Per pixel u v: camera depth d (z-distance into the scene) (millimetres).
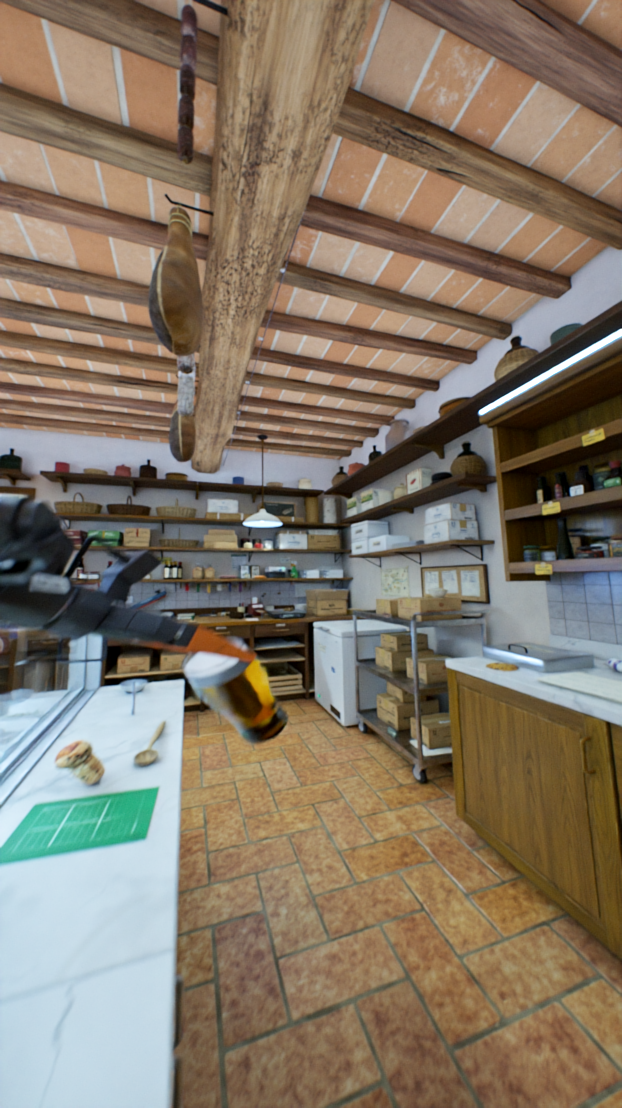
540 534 1759
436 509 2213
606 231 1410
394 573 3068
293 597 3872
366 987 925
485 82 1021
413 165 1226
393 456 2727
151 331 1990
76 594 315
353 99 1029
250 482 3902
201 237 1458
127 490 3518
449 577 2402
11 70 988
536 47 919
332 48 760
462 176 1212
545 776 1106
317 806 1662
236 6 711
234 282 1359
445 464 2492
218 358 1829
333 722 2630
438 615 2063
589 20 909
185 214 1131
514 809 1206
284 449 3759
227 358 1830
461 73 1002
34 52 955
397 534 3044
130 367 2369
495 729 1287
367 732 2456
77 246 1509
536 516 1695
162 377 2490
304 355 2262
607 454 1513
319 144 940
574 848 1019
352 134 1092
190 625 328
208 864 1332
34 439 3332
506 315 1931
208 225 1426
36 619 287
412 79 1014
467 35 900
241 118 876
